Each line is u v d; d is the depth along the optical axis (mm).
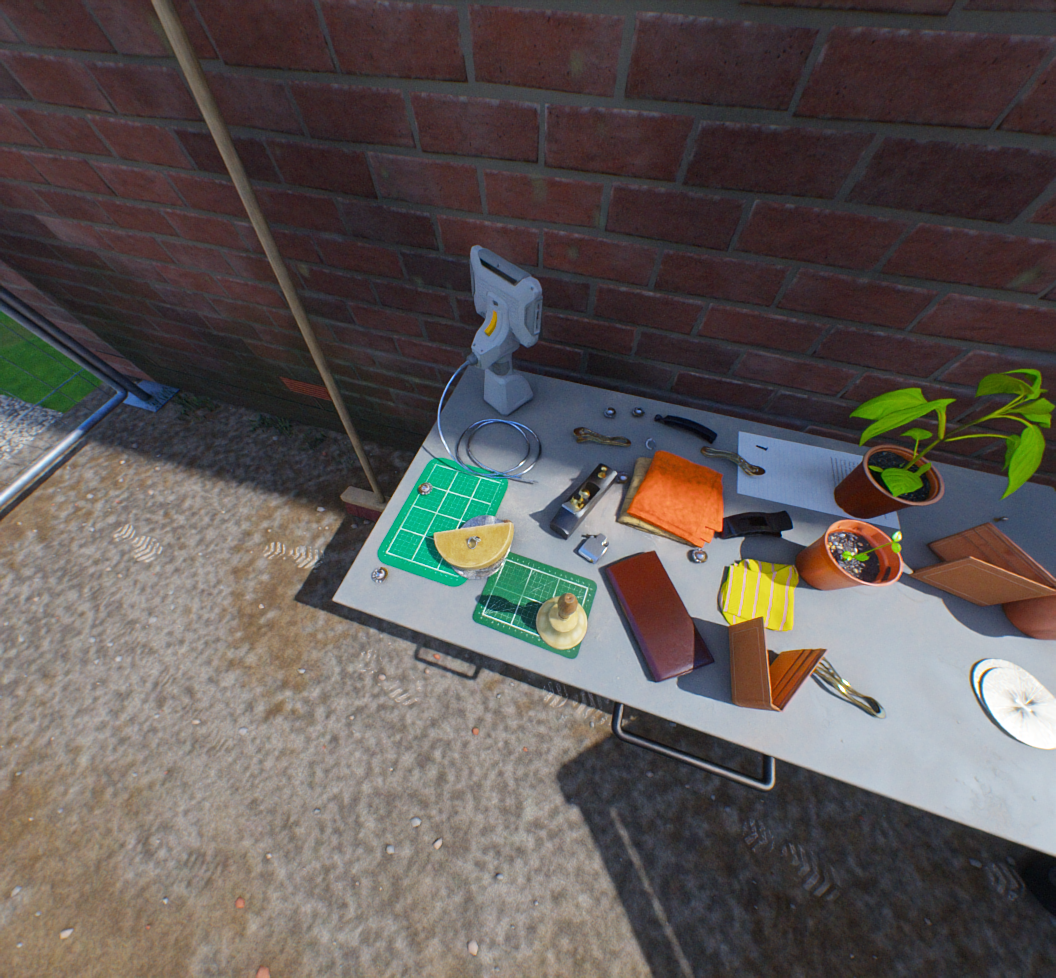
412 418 1278
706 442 691
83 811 959
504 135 523
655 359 768
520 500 636
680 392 820
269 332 1102
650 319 693
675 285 627
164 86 605
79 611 1210
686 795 960
